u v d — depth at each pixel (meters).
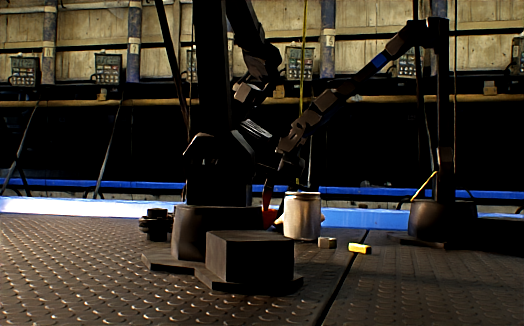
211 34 0.714
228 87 0.737
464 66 3.709
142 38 4.281
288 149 1.107
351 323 0.460
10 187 4.196
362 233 1.181
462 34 3.798
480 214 1.254
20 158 6.528
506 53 3.648
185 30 4.224
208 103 0.737
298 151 1.122
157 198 4.181
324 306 0.523
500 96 3.701
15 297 0.528
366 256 0.845
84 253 0.816
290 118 5.263
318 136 5.664
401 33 1.050
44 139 6.460
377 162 5.504
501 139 5.231
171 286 0.594
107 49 4.413
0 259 0.747
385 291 0.591
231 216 0.708
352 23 3.910
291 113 5.146
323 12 3.758
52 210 1.496
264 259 0.588
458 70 3.696
